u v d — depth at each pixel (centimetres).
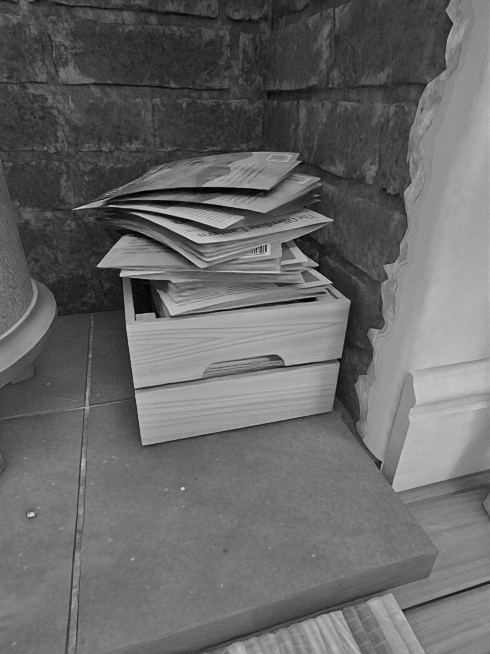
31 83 57.0
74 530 37.2
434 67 32.0
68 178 63.5
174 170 49.9
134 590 32.7
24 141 59.7
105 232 68.9
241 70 63.2
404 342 38.6
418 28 33.1
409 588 37.3
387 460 44.2
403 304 38.0
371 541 36.8
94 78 58.3
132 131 63.0
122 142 63.3
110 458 44.5
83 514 38.8
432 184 32.7
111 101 60.5
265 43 62.5
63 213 65.9
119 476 42.5
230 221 38.3
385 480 42.7
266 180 41.5
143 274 39.6
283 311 42.1
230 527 37.6
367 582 35.3
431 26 31.9
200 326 40.2
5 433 47.6
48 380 56.6
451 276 34.8
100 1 54.7
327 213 50.9
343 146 45.7
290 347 44.6
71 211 66.1
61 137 60.7
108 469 43.2
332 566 34.7
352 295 47.4
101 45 56.9
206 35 59.9
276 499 40.4
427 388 38.9
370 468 44.0
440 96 31.3
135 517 38.3
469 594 37.0
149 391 42.4
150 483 41.8
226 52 61.5
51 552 35.4
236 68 63.0
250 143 68.5
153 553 35.4
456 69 29.7
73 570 34.3
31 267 68.4
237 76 63.6
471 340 39.4
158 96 61.8
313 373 47.3
